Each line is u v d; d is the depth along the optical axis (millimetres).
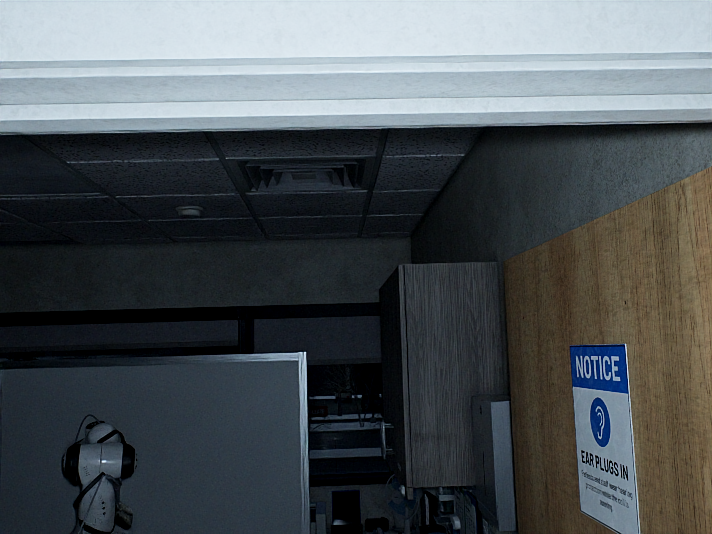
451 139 2556
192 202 3484
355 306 4711
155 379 3488
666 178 1162
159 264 4695
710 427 745
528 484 1367
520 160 2030
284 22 456
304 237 4658
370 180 3176
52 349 4658
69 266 4670
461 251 2965
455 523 2755
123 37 451
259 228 4291
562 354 1171
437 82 488
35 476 3429
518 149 2048
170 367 3496
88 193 3262
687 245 782
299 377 3455
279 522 3412
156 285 4677
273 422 3468
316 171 3139
